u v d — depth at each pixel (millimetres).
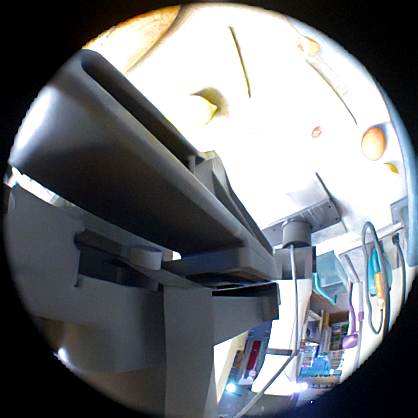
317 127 233
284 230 376
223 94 250
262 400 164
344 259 443
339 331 3691
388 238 330
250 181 362
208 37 180
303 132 256
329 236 387
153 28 140
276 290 67
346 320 3552
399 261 367
